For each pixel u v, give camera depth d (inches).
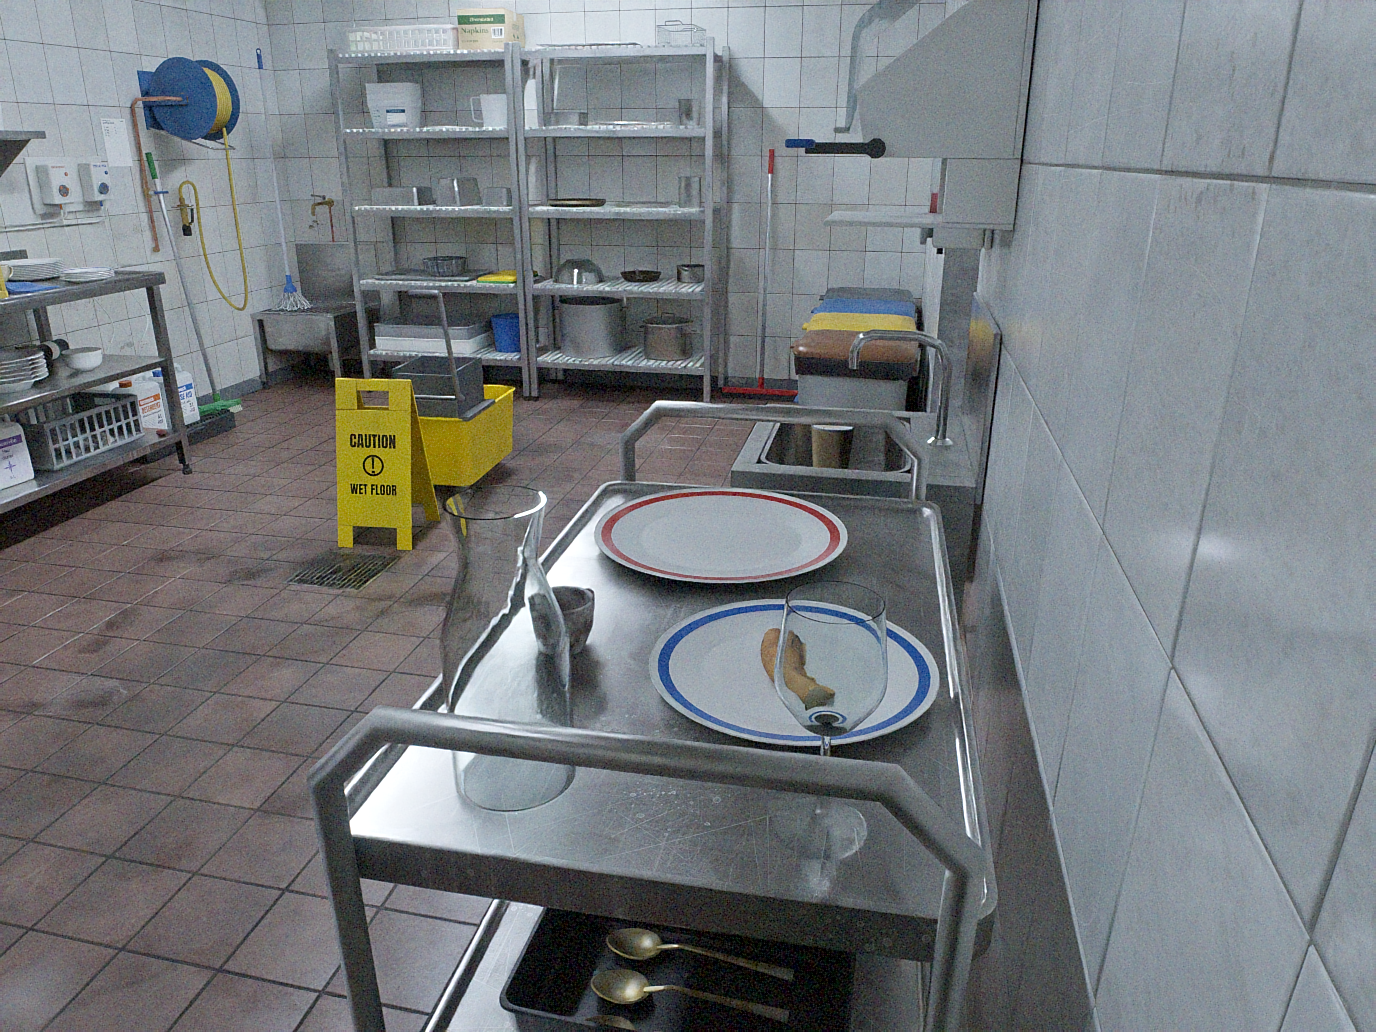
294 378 239.05
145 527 143.50
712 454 178.65
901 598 41.76
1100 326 29.44
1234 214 18.25
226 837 78.21
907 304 185.76
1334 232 13.92
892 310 177.71
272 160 213.40
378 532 141.83
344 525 135.83
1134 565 23.58
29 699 97.76
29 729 92.60
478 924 69.65
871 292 199.74
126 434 157.48
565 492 158.62
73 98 167.79
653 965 38.91
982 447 57.28
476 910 70.89
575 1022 33.18
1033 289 44.20
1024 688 38.27
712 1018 36.47
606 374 231.70
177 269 197.29
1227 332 18.21
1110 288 28.44
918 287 209.36
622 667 36.14
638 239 218.45
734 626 38.43
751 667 35.65
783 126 203.33
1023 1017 32.41
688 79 203.92
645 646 37.68
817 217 208.56
